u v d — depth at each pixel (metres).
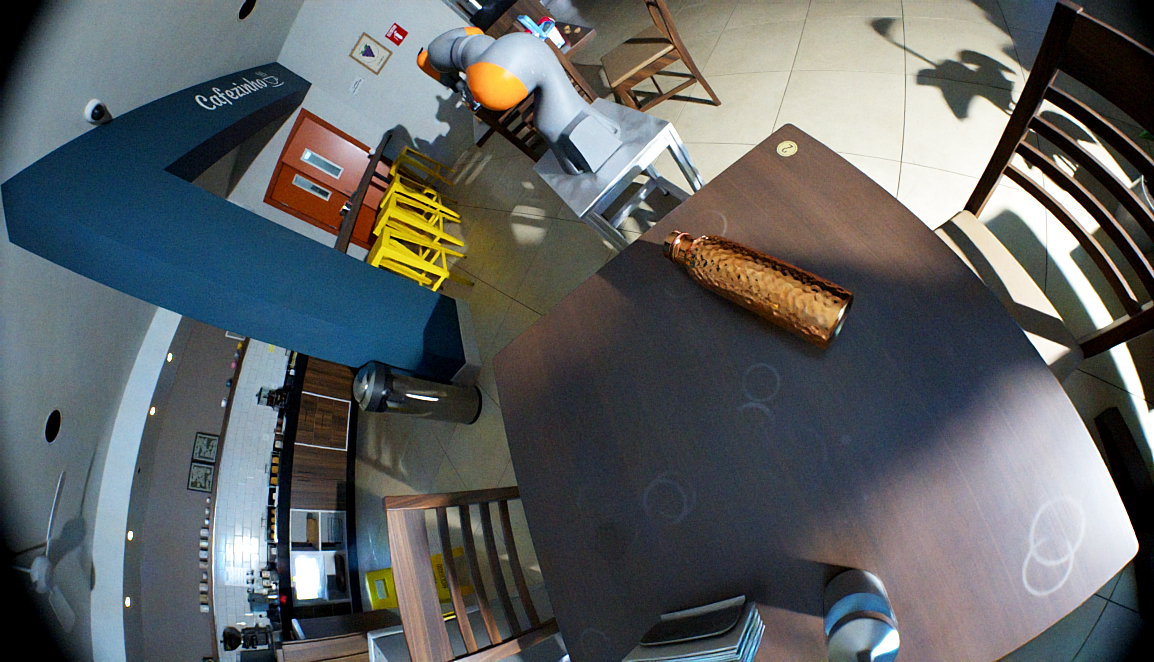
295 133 2.718
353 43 2.306
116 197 0.477
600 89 2.325
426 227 2.511
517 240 2.226
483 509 0.705
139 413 1.234
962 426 0.205
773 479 0.317
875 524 0.230
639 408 0.456
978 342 0.214
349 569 2.379
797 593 0.248
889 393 0.268
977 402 0.200
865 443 0.269
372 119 3.125
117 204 0.480
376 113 3.083
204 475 1.815
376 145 3.381
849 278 0.332
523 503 0.522
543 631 0.553
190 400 2.016
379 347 1.527
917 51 0.850
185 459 1.729
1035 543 0.106
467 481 1.747
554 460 0.514
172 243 0.702
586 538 0.429
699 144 1.509
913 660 0.135
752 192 0.452
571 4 4.204
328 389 3.233
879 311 0.299
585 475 0.470
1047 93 0.147
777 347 0.367
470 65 0.685
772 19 1.463
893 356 0.276
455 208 3.296
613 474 0.443
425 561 0.535
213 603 1.219
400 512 0.565
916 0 0.853
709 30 1.786
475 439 1.818
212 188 2.137
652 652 0.239
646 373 0.468
